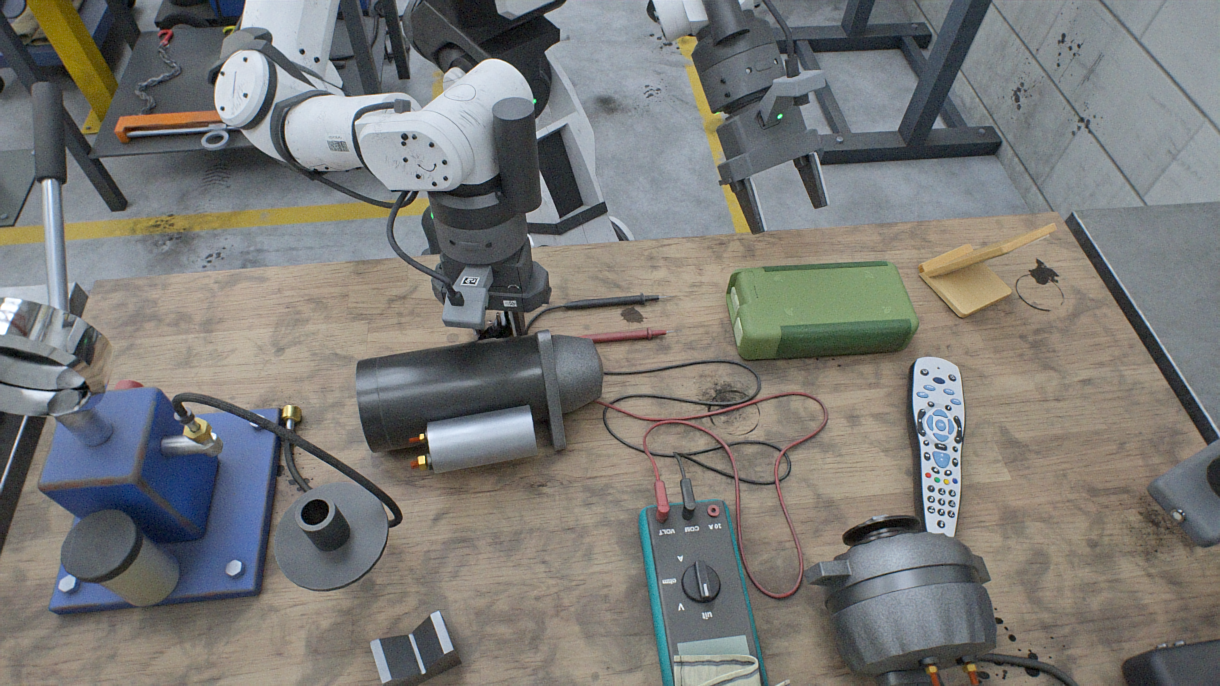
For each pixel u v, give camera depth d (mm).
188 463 651
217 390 784
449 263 728
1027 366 829
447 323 671
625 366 815
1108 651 652
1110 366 832
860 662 577
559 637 650
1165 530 719
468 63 1141
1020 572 693
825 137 2340
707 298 873
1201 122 1652
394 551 690
